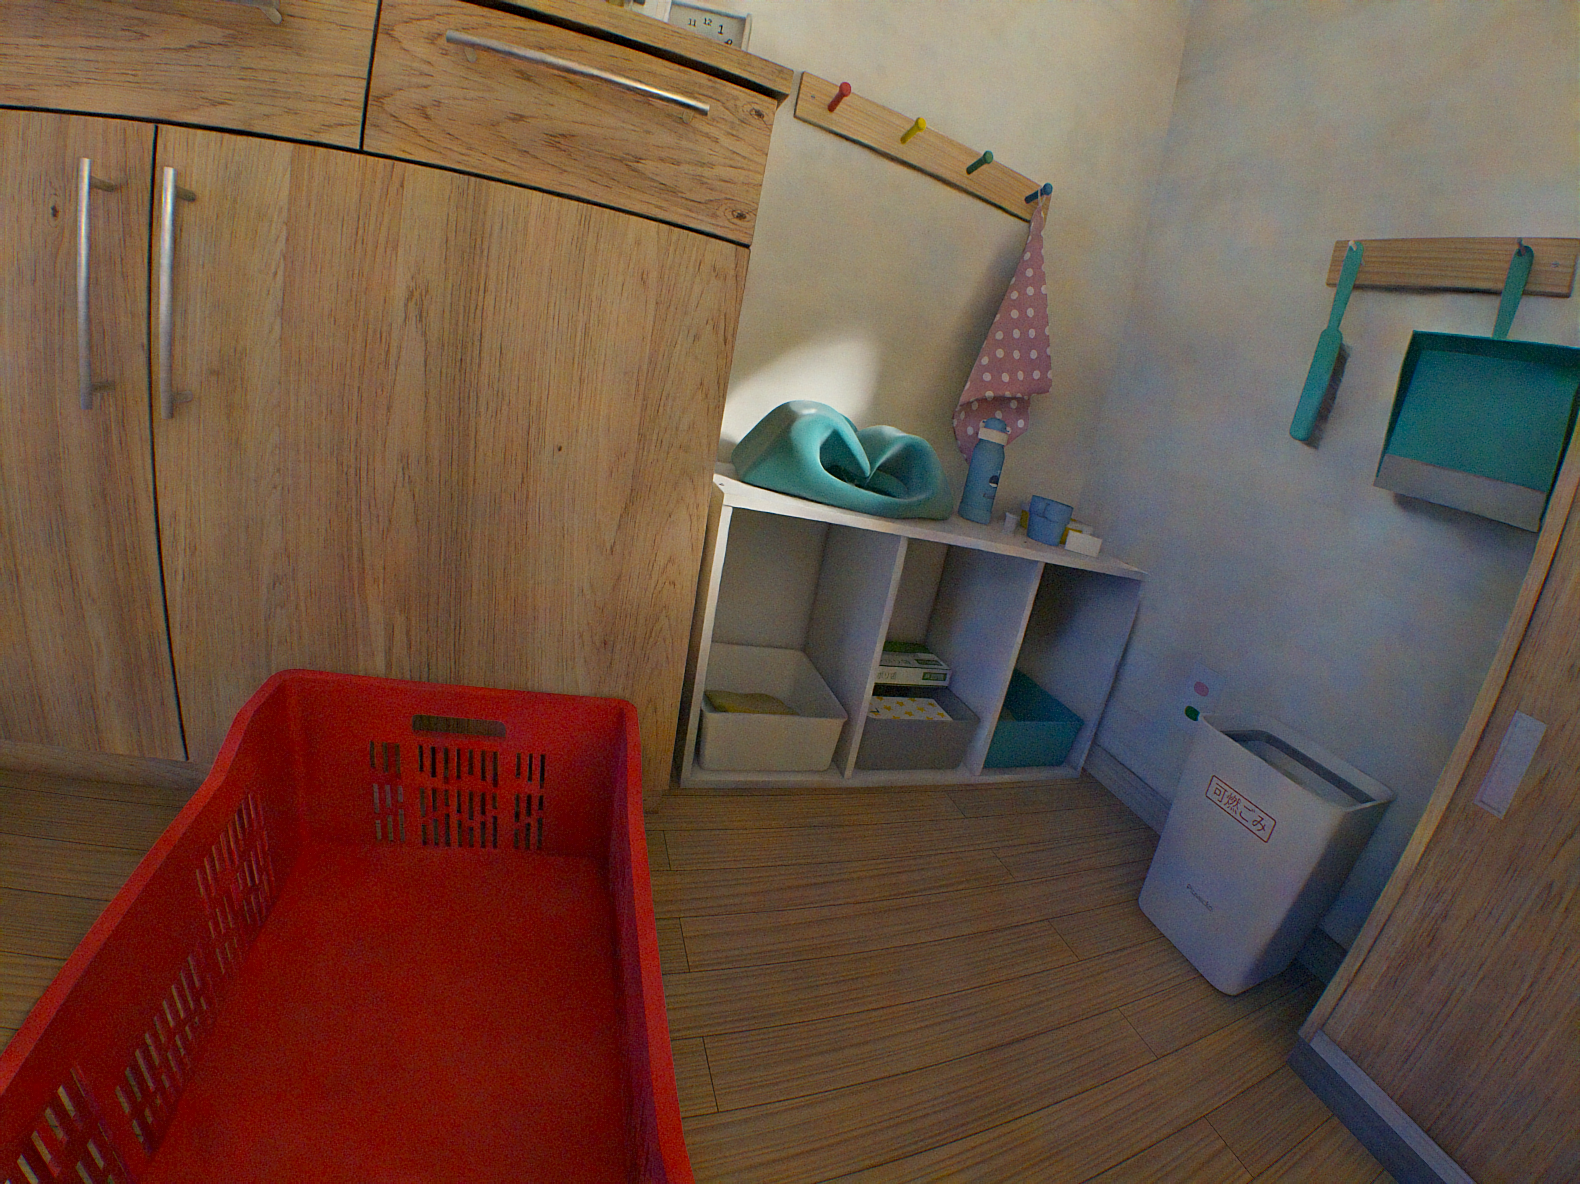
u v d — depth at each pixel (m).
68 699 0.512
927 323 1.139
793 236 1.011
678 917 0.702
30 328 0.410
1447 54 0.649
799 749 1.005
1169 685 1.127
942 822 1.005
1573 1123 0.342
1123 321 1.283
